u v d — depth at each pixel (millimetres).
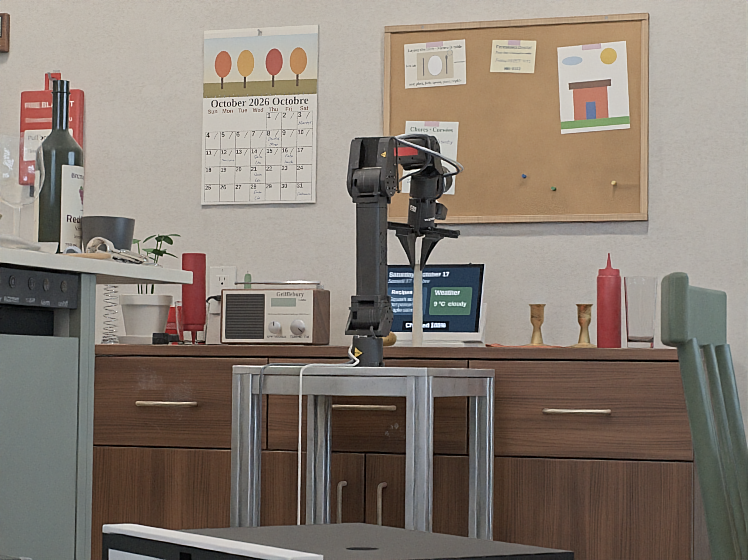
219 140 4695
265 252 4646
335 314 4578
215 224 4694
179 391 4221
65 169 3006
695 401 1862
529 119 4428
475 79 4477
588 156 4378
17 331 2621
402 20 4558
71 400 2681
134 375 4259
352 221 4575
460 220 4467
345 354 4096
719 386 2144
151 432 4238
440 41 4509
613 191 4354
